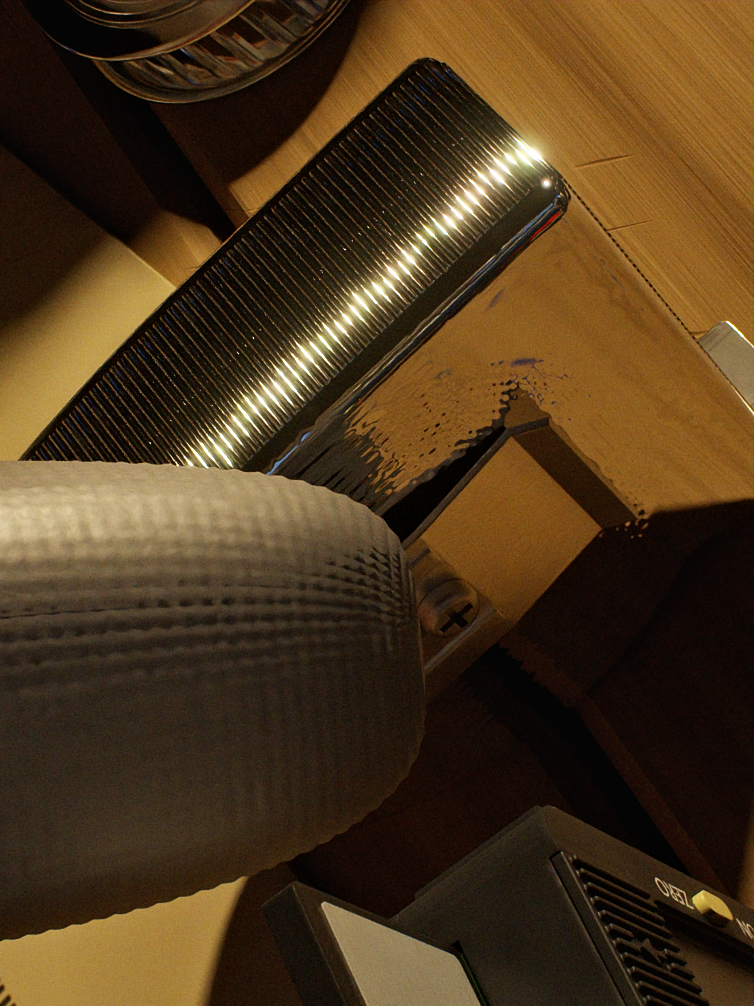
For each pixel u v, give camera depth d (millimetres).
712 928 238
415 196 275
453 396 277
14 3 418
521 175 270
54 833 135
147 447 279
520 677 312
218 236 385
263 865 143
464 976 218
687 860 311
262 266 281
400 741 145
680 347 290
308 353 274
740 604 316
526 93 358
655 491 303
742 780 308
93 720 135
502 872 221
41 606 134
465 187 273
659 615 321
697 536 312
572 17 359
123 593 136
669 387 293
